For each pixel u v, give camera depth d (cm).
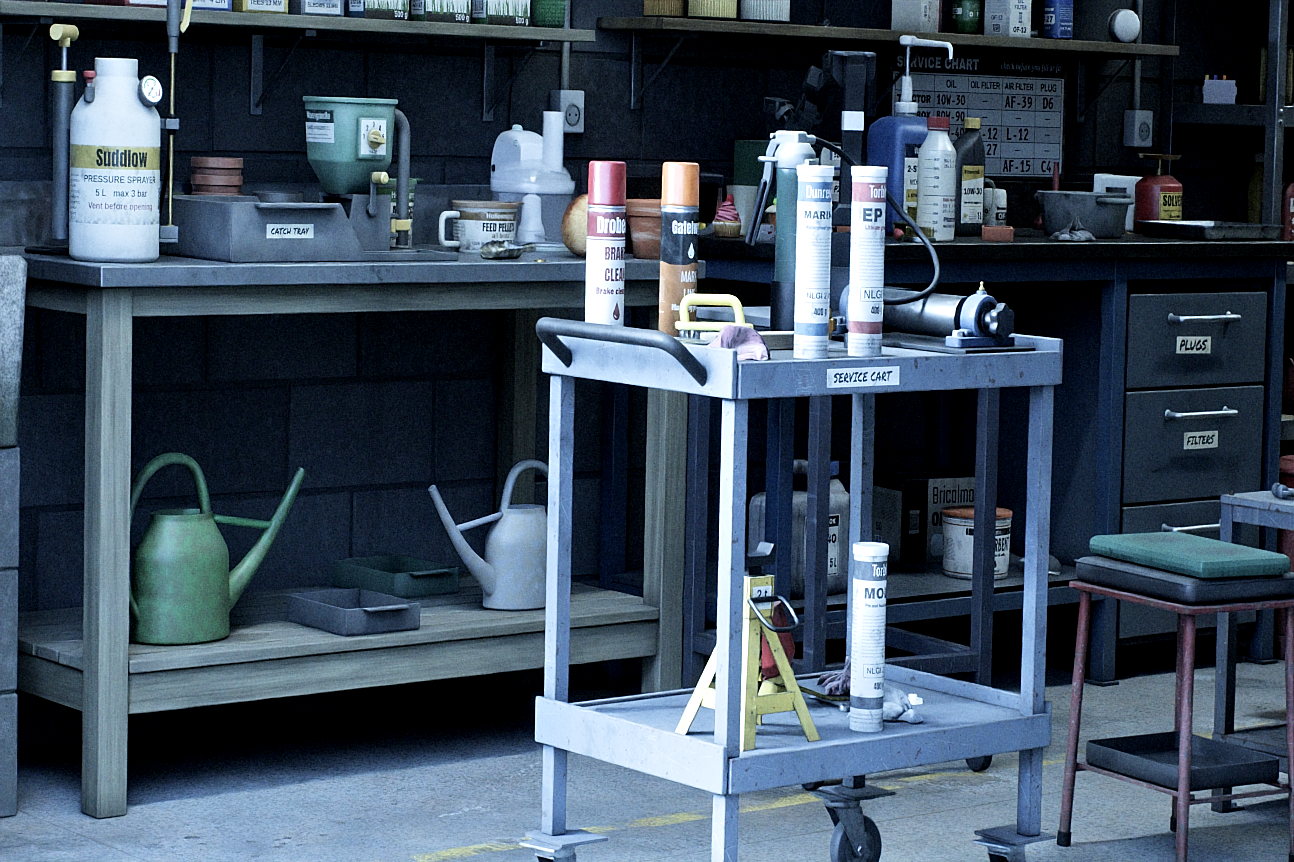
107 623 603.9
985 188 805.1
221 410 690.8
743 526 497.1
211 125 685.2
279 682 631.1
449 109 724.9
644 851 595.0
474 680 739.9
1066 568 791.2
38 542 664.1
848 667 558.8
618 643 686.9
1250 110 854.9
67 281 605.1
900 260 728.8
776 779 503.3
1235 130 902.0
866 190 515.9
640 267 679.7
